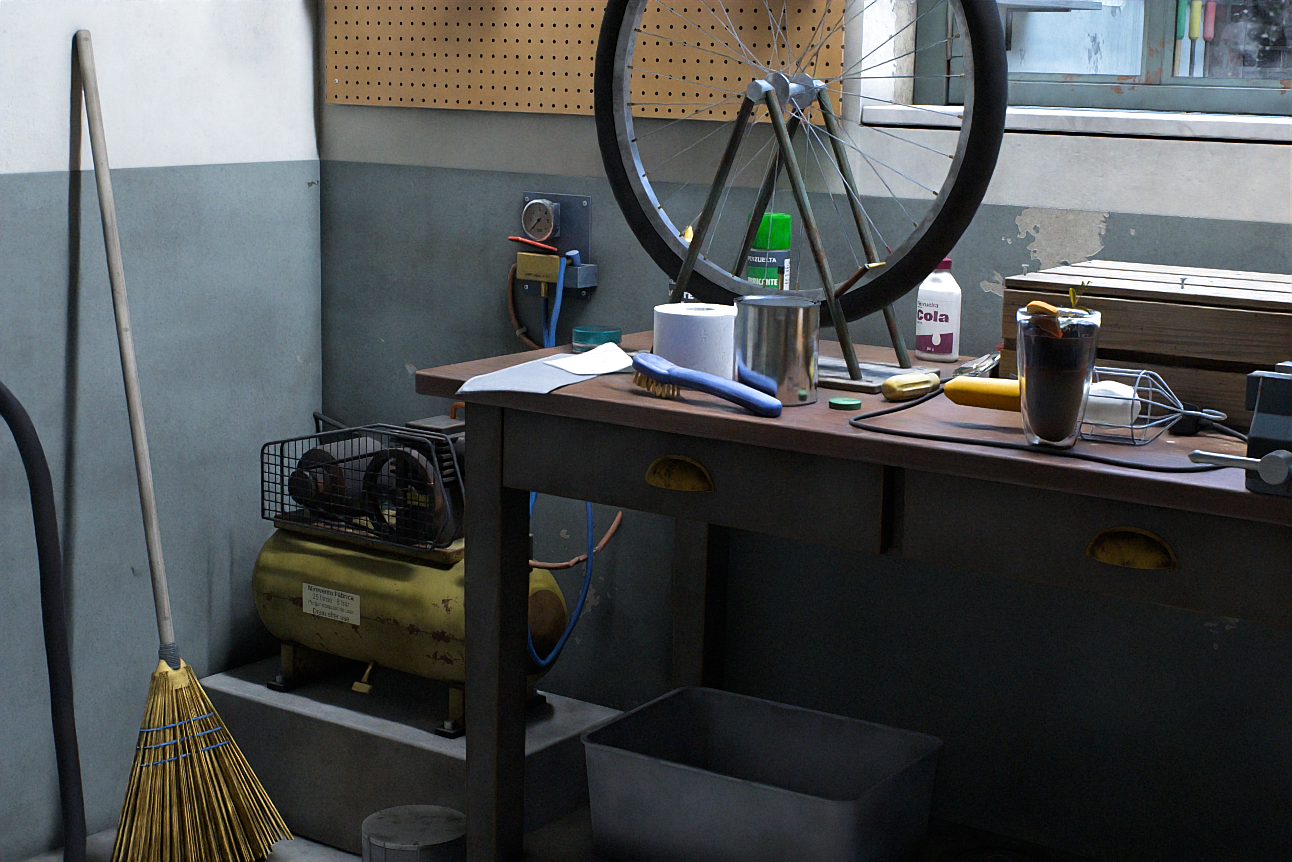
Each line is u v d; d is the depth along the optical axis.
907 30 3.071
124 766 3.434
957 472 2.243
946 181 2.574
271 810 3.286
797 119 2.773
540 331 3.391
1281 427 1.930
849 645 3.121
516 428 2.662
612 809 2.797
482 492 2.709
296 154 3.586
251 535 3.609
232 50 3.436
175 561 3.470
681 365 2.593
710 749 3.040
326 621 3.379
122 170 3.275
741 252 2.852
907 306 2.981
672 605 3.309
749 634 3.228
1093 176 2.788
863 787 2.906
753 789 2.660
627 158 2.860
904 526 2.342
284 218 3.579
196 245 3.422
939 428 2.363
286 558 3.439
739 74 3.070
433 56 3.416
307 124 3.599
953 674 3.022
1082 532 2.213
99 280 3.264
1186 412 2.268
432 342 3.534
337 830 3.349
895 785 2.706
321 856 3.323
